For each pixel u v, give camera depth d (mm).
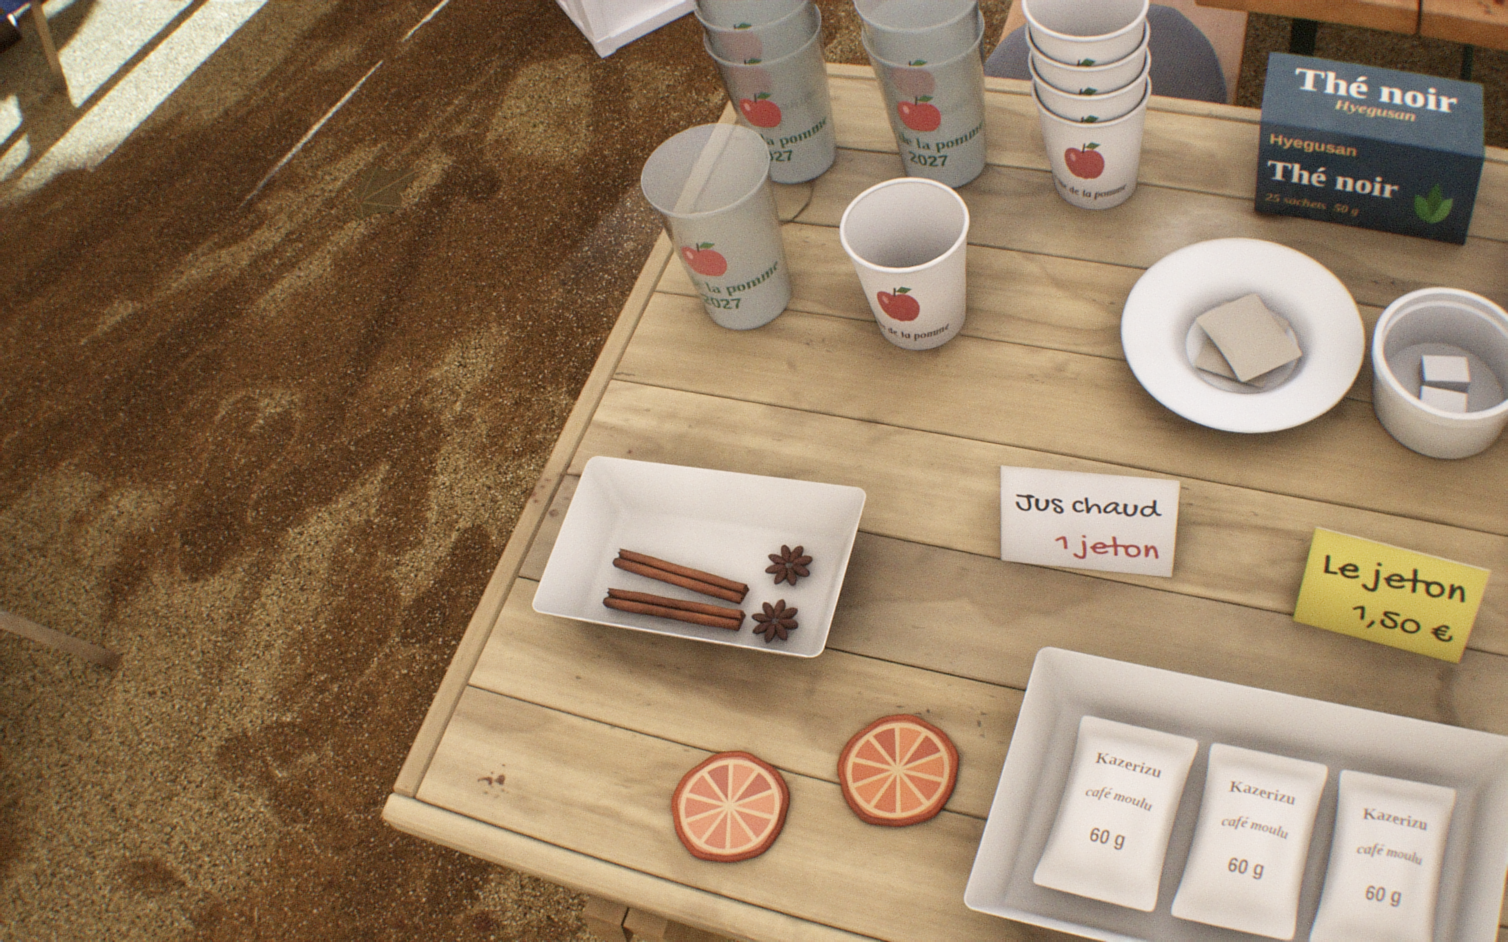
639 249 1994
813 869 670
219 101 2467
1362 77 770
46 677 1813
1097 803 628
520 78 2279
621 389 860
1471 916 568
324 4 2565
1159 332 776
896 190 798
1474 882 578
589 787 720
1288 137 769
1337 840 599
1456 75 1859
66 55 2738
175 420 2024
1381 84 764
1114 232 845
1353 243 802
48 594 1895
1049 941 625
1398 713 643
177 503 1930
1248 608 693
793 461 803
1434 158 736
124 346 2147
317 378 1999
